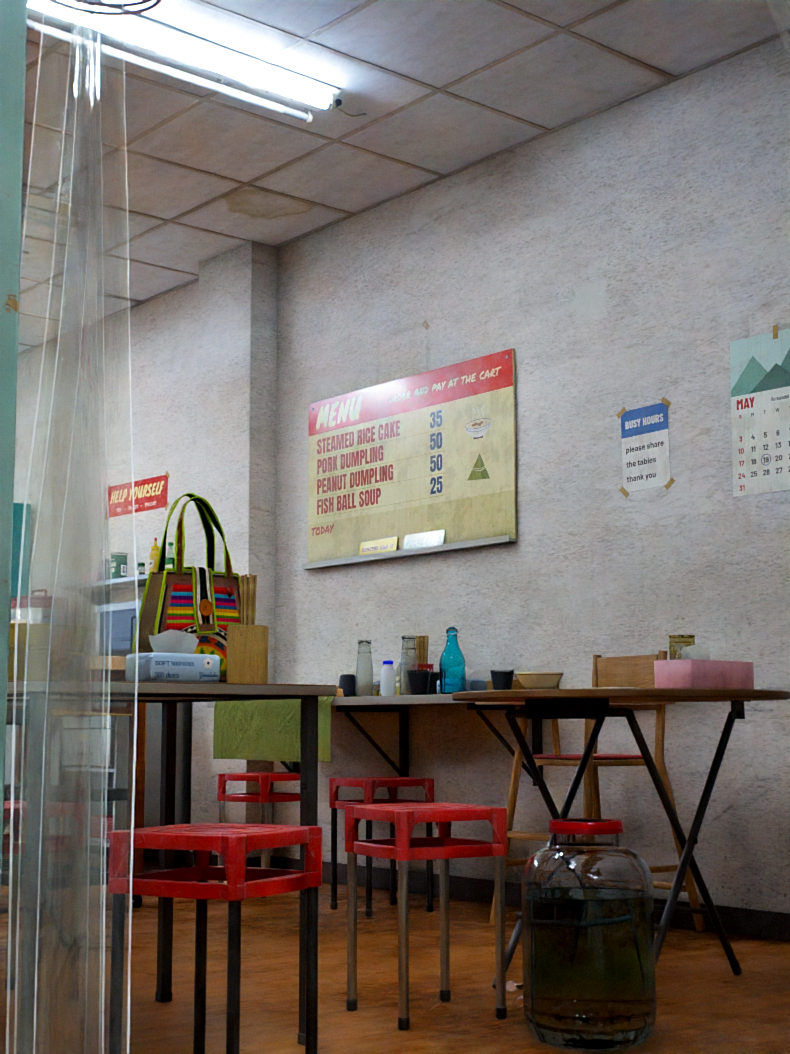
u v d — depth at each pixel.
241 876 2.552
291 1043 3.121
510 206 5.819
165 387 7.699
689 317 5.091
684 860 3.724
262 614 6.753
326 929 4.868
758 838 4.707
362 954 4.332
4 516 1.097
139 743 5.537
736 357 4.921
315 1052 2.733
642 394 5.223
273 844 2.634
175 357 7.647
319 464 6.603
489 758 5.657
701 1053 3.023
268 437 6.875
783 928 4.603
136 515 7.818
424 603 6.014
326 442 6.577
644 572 5.149
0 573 1.090
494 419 5.764
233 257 7.031
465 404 5.899
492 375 5.793
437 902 5.606
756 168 4.928
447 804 3.618
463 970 4.046
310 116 5.369
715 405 4.975
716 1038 3.168
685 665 3.680
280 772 6.151
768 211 4.876
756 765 4.734
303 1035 3.106
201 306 7.213
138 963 4.184
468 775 5.737
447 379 5.994
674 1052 3.032
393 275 6.340
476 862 5.665
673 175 5.198
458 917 5.165
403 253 6.301
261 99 5.236
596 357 5.405
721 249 5.010
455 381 5.956
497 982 3.383
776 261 4.835
